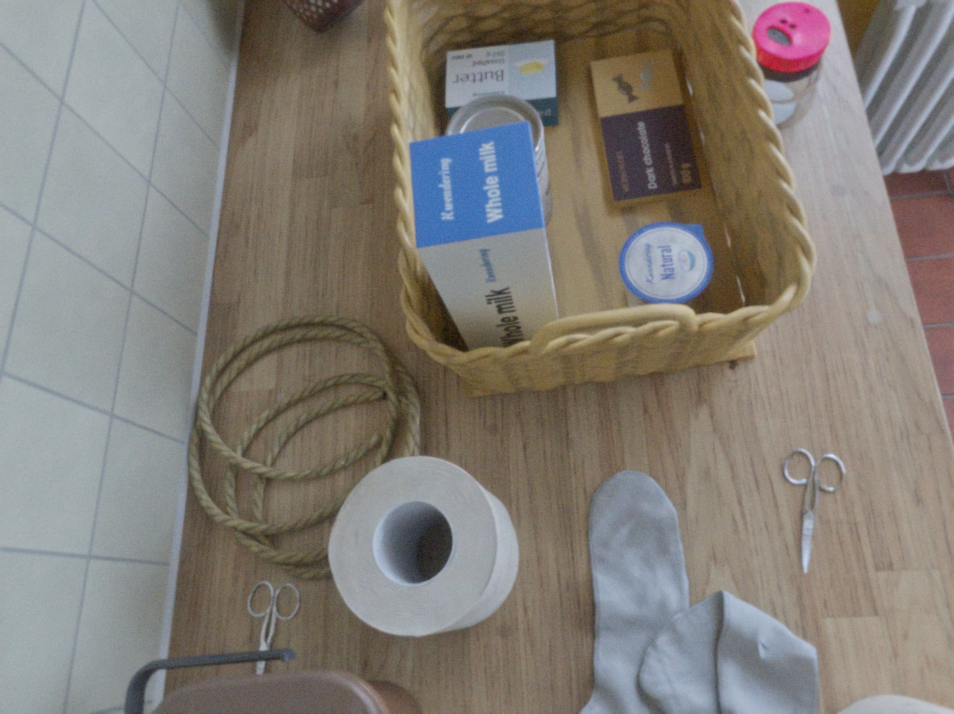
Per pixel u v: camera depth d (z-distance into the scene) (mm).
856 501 506
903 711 407
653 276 510
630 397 557
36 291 444
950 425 1374
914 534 494
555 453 550
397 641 520
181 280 609
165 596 550
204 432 585
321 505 564
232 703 368
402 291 477
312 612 536
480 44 672
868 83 1169
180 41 638
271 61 735
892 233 571
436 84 671
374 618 420
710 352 509
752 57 500
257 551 542
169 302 588
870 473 511
